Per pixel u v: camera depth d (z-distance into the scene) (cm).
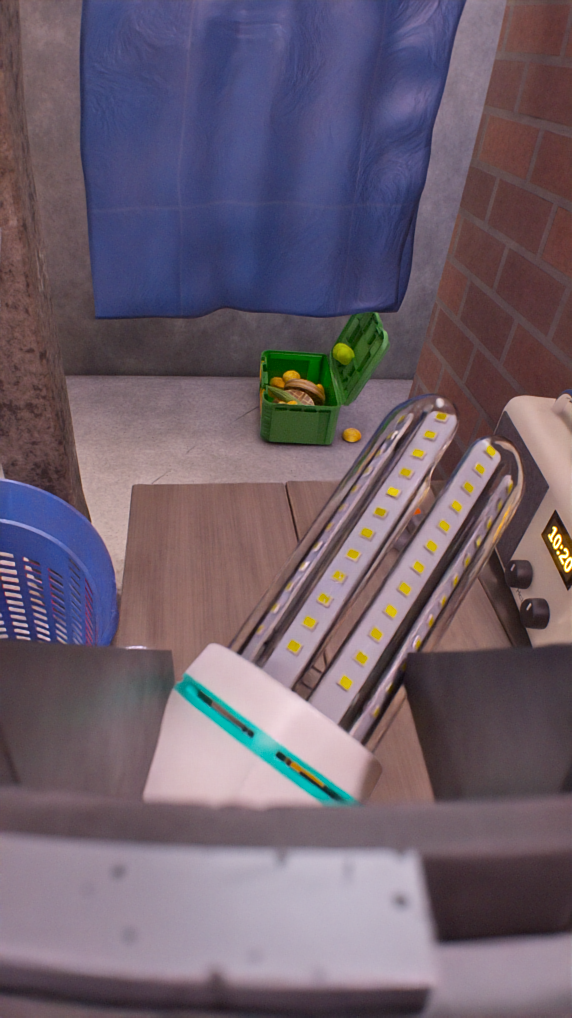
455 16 69.7
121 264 89.7
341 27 70.1
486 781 8.2
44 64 158.1
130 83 72.3
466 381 101.6
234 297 97.2
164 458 196.8
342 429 221.3
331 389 217.5
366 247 92.6
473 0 157.7
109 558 95.1
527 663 6.9
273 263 92.8
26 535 111.7
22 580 119.7
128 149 78.5
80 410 215.6
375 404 238.7
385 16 69.5
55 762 7.0
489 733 8.2
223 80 74.0
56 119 170.0
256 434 213.3
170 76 71.9
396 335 242.1
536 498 49.5
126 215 84.4
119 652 9.9
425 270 223.3
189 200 83.0
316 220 87.0
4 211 79.4
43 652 6.8
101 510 173.6
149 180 81.6
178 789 11.8
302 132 79.0
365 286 97.2
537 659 6.6
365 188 85.3
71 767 7.6
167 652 13.8
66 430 114.5
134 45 68.9
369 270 95.7
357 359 208.6
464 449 103.2
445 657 10.7
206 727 12.3
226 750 11.9
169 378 240.4
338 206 85.3
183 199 82.6
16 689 6.0
